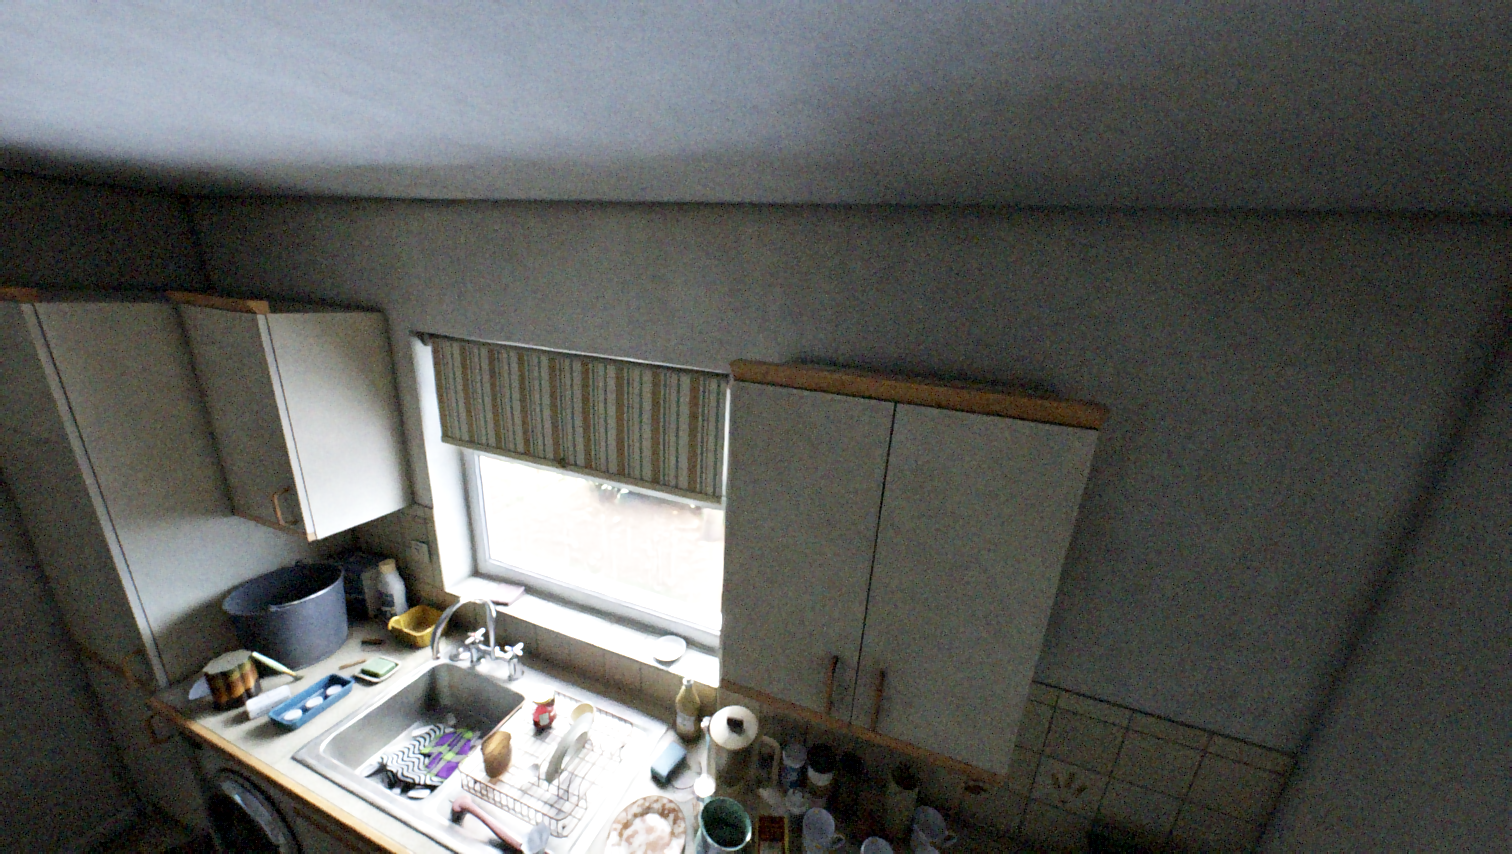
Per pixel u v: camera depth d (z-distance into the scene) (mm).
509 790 1291
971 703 860
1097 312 921
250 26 417
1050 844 1230
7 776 1612
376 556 1886
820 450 838
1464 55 328
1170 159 584
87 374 1281
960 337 1014
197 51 478
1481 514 743
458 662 1690
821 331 1110
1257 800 1035
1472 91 375
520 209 1306
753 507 913
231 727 1402
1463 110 406
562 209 1262
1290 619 939
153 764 1727
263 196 1644
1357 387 822
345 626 1742
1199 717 1040
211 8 391
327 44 441
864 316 1069
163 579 1471
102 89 619
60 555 1515
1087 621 1069
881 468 809
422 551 1807
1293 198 717
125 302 1328
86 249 1599
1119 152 573
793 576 921
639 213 1191
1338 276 796
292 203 1604
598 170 872
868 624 891
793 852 1193
